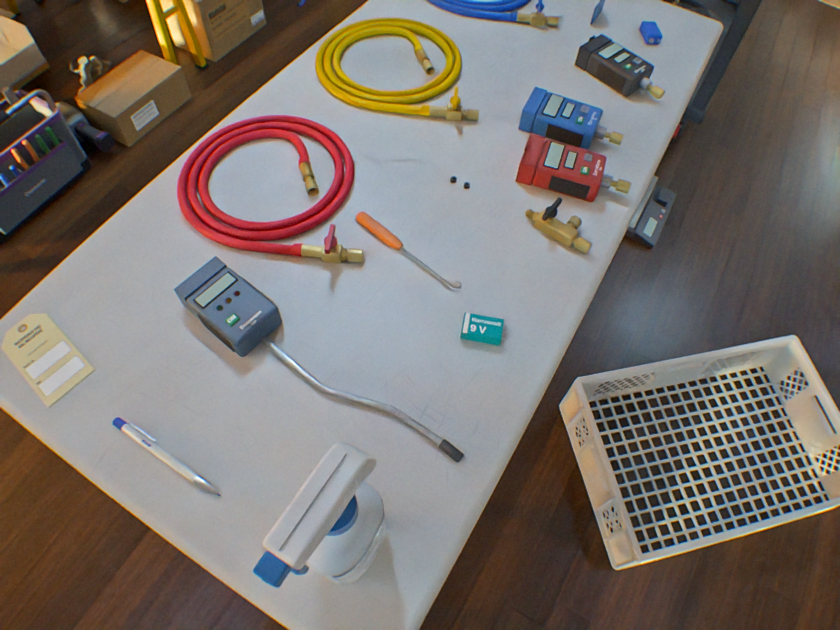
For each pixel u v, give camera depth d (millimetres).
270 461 541
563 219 714
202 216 682
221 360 595
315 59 853
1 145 1575
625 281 1576
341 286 649
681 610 1139
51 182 1588
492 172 753
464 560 1182
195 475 522
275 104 810
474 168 755
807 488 1274
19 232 1590
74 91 1928
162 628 1086
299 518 312
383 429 563
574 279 667
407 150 768
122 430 543
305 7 2233
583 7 980
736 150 1886
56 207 1644
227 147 747
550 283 662
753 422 1367
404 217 706
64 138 1591
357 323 624
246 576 486
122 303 626
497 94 839
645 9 989
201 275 608
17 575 1118
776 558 1197
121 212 695
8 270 1519
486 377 596
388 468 542
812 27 2355
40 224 1608
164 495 519
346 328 621
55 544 1156
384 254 675
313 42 2106
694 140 1901
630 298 1547
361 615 474
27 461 1246
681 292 1564
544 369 604
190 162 730
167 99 1829
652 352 1461
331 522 329
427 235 692
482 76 860
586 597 1150
